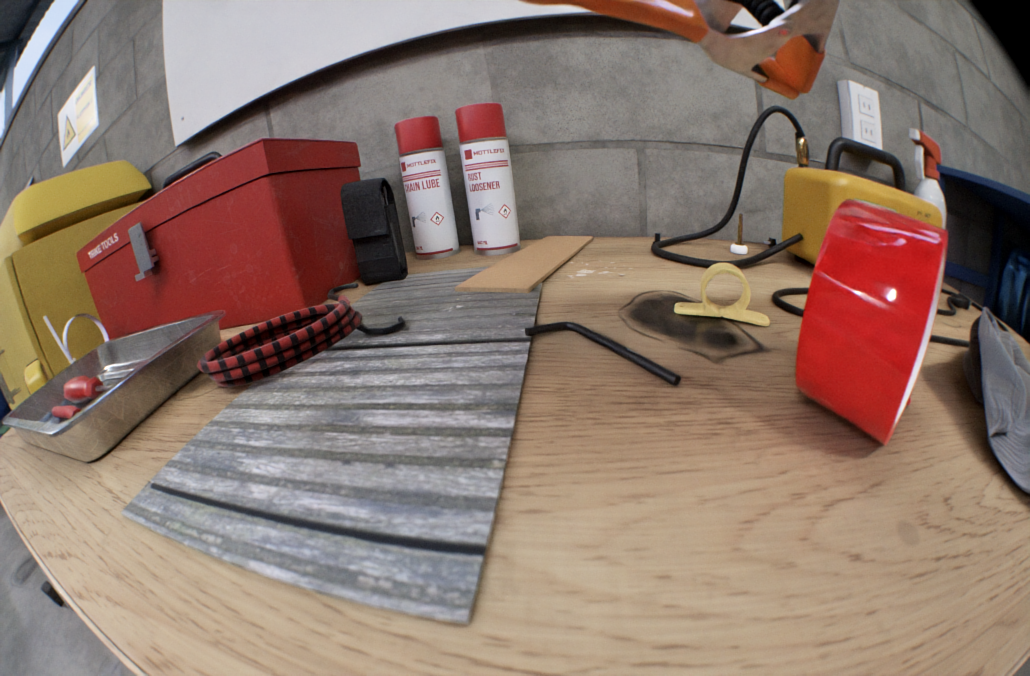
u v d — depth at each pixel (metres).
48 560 0.108
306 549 0.118
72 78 0.427
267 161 0.287
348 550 0.116
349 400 0.201
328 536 0.122
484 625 0.092
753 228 0.459
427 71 0.443
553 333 0.245
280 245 0.334
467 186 0.454
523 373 0.200
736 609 0.079
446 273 0.418
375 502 0.134
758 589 0.081
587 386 0.186
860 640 0.054
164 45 0.393
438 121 0.442
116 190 0.507
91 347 0.499
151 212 0.323
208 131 0.535
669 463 0.132
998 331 0.087
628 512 0.117
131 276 0.378
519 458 0.149
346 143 0.425
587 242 0.486
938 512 0.069
